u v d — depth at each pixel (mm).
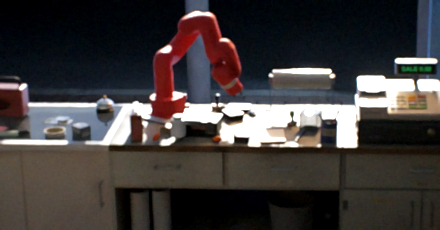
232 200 5085
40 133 7554
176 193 5099
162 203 4723
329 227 4925
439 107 4445
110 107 4916
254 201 5076
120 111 4934
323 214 5066
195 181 4549
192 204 5109
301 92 8344
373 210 4518
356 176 4479
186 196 5099
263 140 4488
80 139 7415
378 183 4480
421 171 4407
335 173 4483
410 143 4446
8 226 4714
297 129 4643
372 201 4505
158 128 4695
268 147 4455
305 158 4475
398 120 4419
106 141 4550
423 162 4435
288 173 4501
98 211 4667
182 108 4851
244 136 4492
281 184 4519
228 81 4681
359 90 4545
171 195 5105
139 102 8191
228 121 4765
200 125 4558
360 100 4481
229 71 4629
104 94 8412
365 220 4534
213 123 4545
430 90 4555
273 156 4484
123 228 4819
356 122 4560
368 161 4454
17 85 4881
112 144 4515
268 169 4504
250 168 4509
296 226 4669
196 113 4882
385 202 4502
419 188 4470
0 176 4646
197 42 7949
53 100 8287
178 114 4532
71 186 4642
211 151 4482
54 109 5039
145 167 4550
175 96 4836
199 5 7870
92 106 5018
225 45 4613
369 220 4533
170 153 4521
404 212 4508
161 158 4531
